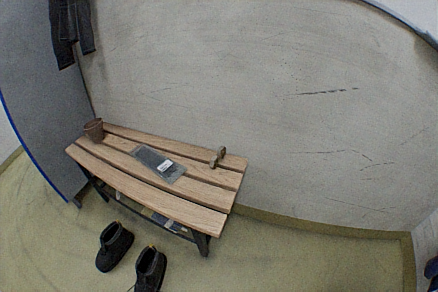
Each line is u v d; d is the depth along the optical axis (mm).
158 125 672
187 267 622
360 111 332
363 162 407
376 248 531
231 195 458
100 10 396
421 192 306
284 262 621
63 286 362
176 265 626
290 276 557
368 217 526
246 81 427
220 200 444
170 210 415
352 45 249
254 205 767
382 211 469
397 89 235
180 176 515
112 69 572
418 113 218
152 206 422
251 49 366
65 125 642
